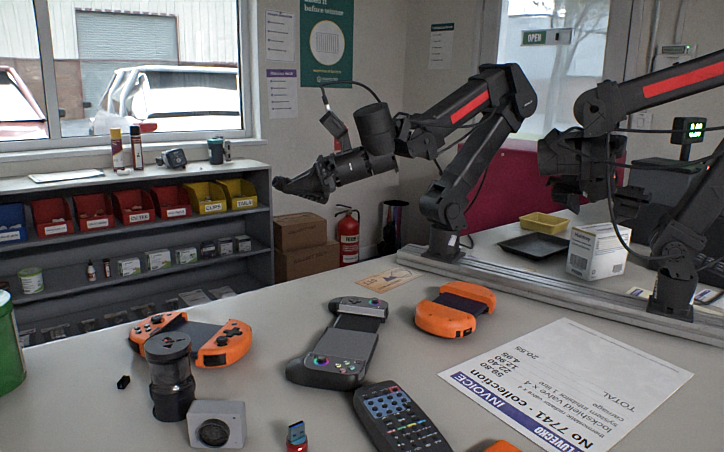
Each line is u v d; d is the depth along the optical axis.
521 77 0.893
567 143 0.731
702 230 0.676
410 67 3.468
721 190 0.653
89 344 0.658
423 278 0.929
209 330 0.672
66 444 0.469
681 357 0.664
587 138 0.729
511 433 0.513
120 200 2.412
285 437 0.499
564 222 1.252
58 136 2.338
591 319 0.780
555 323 0.761
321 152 3.229
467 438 0.505
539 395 0.578
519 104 0.908
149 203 2.364
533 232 1.195
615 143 0.713
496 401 0.565
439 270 0.943
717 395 0.577
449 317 0.699
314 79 3.062
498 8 2.821
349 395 0.571
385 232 3.300
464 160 0.913
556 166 0.742
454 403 0.562
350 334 0.677
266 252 2.788
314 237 2.972
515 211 2.114
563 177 0.865
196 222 2.779
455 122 0.858
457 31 3.084
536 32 2.648
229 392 0.570
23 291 2.041
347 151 0.807
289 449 0.469
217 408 0.475
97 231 2.150
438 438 0.471
